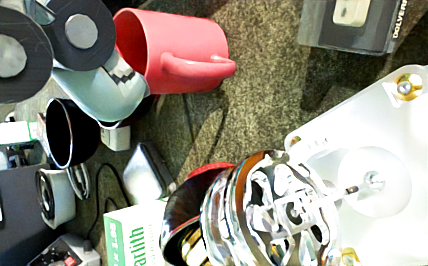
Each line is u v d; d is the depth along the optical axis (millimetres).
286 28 327
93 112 87
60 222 760
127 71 87
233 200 163
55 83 785
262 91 357
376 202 231
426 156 205
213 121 417
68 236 761
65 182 756
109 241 415
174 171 490
